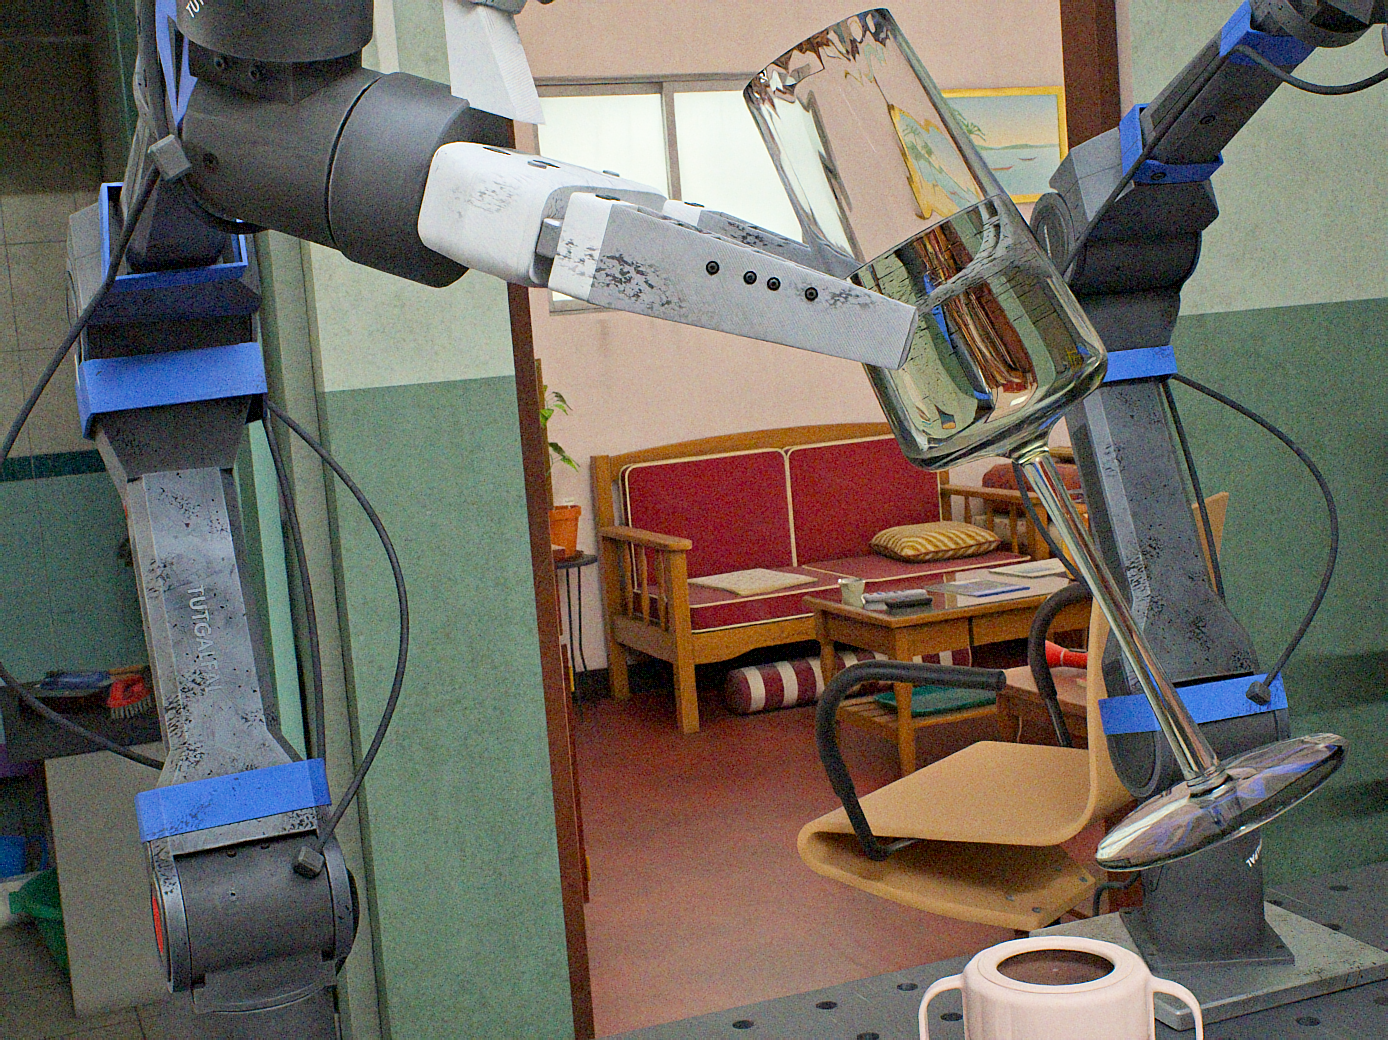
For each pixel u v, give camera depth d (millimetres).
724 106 5951
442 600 2335
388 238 527
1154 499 1017
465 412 2327
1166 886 991
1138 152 943
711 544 5783
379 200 521
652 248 478
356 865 2380
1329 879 1138
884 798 2464
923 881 2413
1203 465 2781
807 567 5840
